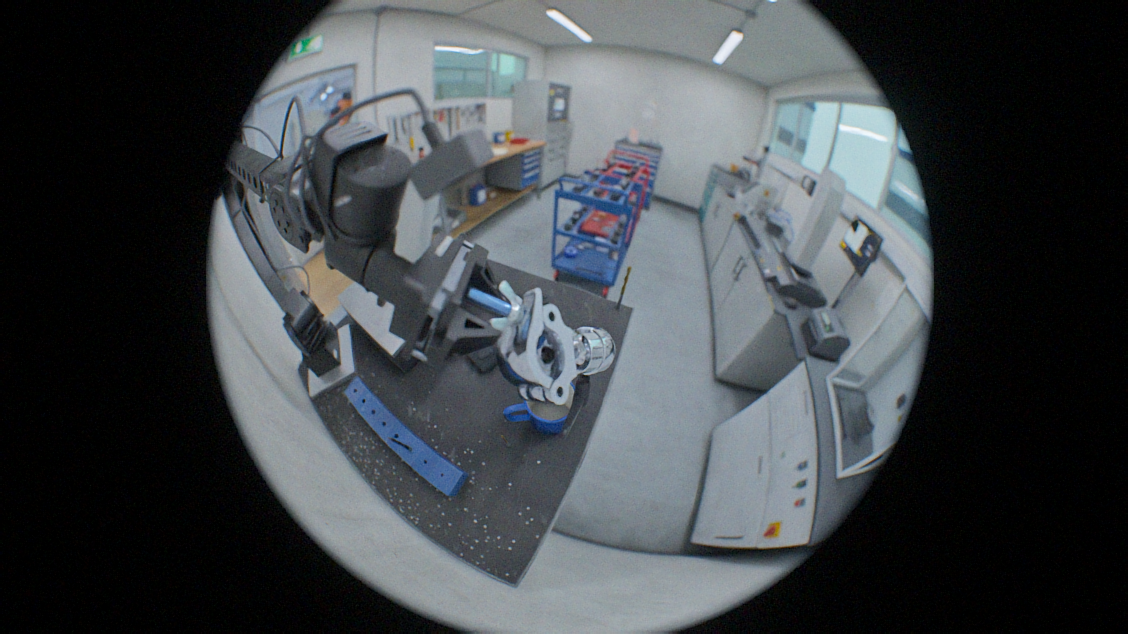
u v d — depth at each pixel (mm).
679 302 2097
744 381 1300
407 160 127
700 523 630
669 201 4000
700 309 2044
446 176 111
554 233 1836
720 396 1370
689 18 1117
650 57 2578
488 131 2851
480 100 2428
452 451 306
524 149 2635
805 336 774
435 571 97
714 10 801
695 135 3120
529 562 176
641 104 3165
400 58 1163
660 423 1248
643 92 3020
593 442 1158
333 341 359
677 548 608
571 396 354
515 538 207
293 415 157
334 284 1818
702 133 3047
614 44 2560
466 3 1056
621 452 1112
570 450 338
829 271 1036
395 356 358
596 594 157
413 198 122
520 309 212
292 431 123
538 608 89
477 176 3041
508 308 208
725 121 2745
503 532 213
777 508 313
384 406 315
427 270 150
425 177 109
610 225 2736
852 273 772
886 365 278
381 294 146
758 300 1154
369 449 257
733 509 516
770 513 324
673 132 3249
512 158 2792
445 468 256
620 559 438
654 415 1292
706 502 718
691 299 2141
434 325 188
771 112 2059
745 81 2152
